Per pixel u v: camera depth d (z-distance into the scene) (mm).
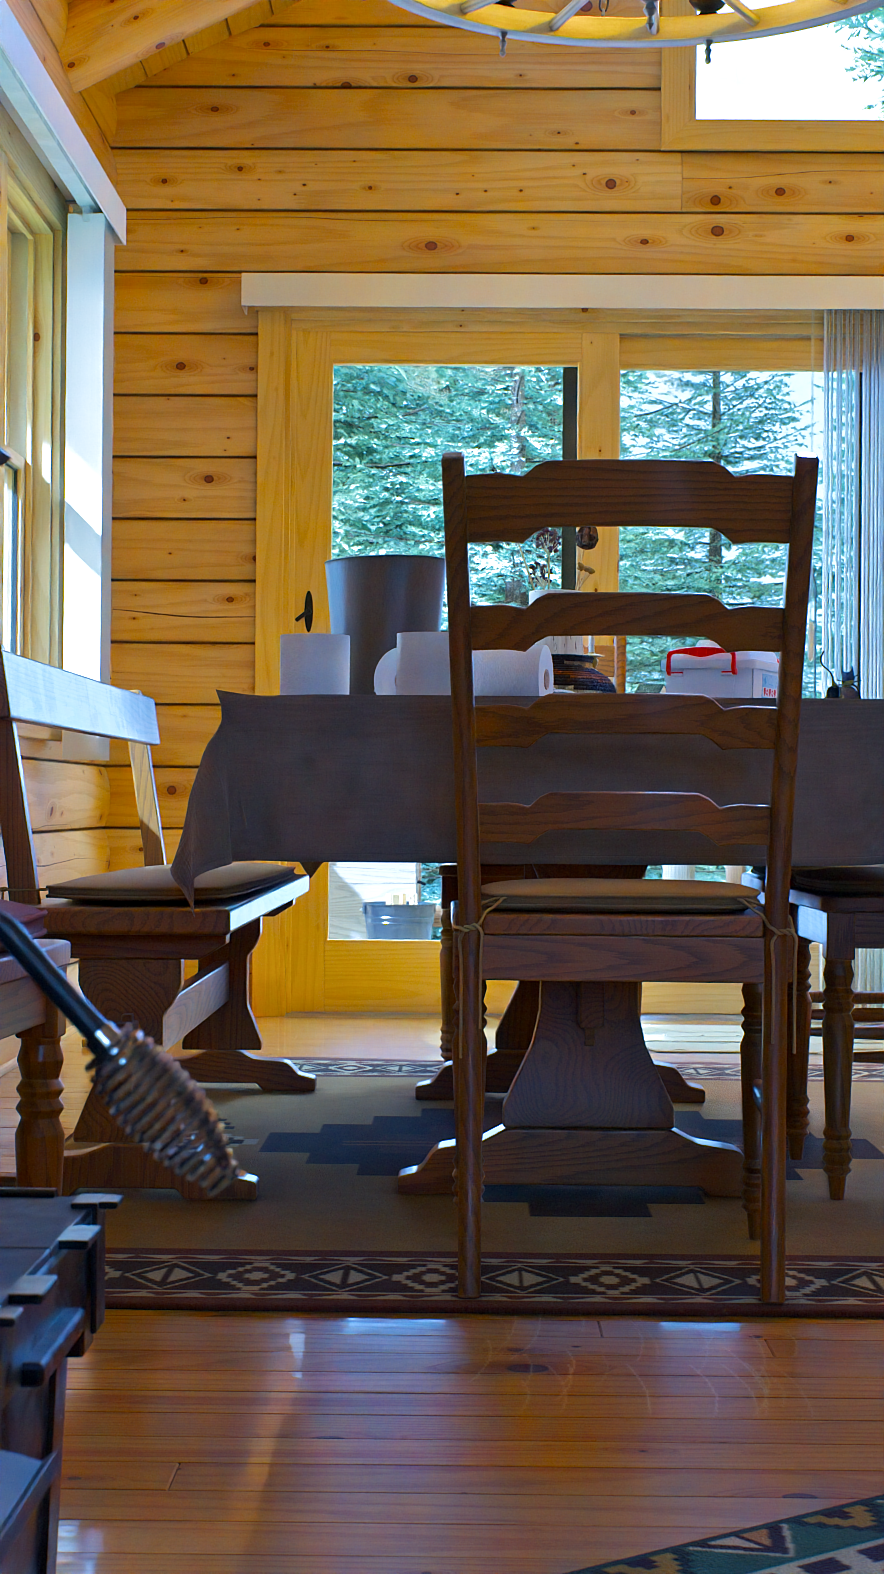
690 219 6787
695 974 2936
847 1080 3647
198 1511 2050
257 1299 2890
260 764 3280
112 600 6785
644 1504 2082
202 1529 1999
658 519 2833
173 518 6812
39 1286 1239
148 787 5051
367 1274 3048
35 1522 1400
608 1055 3683
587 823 2920
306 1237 3303
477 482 2846
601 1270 3088
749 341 6860
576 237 6778
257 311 6771
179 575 6798
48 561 5753
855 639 6697
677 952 2937
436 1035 6252
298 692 3530
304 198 6798
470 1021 2933
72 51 5970
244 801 3289
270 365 6762
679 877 9616
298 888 4847
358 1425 2337
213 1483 2135
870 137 6747
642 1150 3668
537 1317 2834
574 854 3266
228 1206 3550
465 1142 2923
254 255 6794
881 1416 2388
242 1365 2580
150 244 6793
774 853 2917
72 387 5693
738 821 2922
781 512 2839
